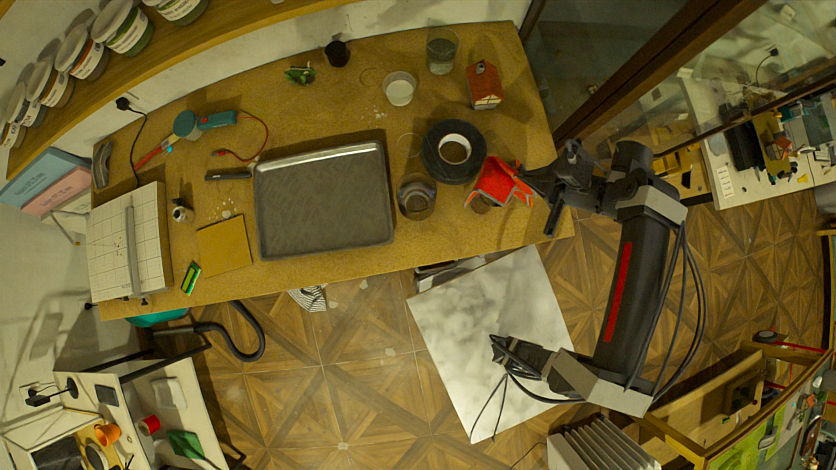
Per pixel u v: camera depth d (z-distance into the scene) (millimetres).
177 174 711
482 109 719
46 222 856
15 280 687
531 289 749
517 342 606
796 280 1572
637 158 394
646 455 1038
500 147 716
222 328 1528
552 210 486
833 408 1230
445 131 674
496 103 686
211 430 1310
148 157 704
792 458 768
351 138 715
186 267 702
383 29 712
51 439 510
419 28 732
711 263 1573
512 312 747
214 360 1540
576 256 1570
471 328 745
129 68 355
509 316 746
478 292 748
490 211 710
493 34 727
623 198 365
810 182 827
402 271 1563
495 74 657
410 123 717
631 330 308
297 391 1539
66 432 590
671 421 1322
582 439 1325
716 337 1556
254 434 1527
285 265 704
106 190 709
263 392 1537
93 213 664
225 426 1526
